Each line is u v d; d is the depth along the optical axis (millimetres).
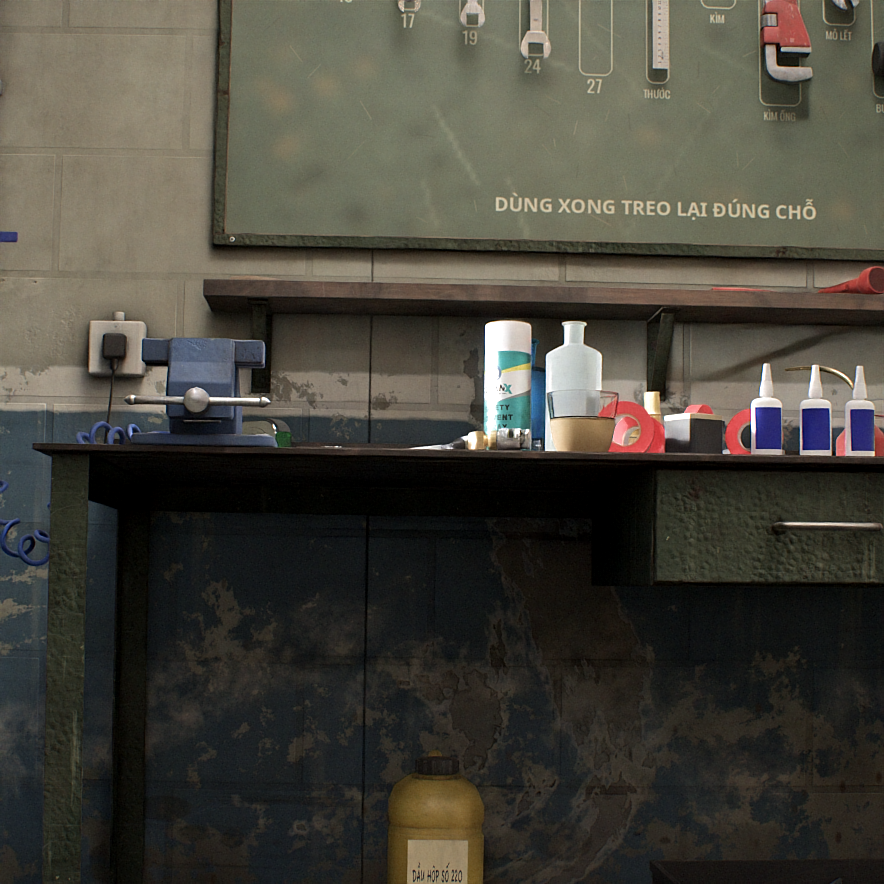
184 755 2872
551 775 2892
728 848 2894
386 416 2930
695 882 2675
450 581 2912
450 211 2948
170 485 2872
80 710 2192
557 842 2884
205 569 2898
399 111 2958
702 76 2984
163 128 2955
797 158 2979
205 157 2953
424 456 2215
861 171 2981
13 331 2917
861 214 2975
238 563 2901
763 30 2941
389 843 2529
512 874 2877
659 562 2238
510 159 2959
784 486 2252
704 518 2245
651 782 2898
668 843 2891
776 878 2681
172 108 2958
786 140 2981
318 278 2944
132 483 2847
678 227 2961
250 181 2939
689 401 2952
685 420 2284
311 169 2944
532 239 2950
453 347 2944
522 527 2924
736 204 2968
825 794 2907
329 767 2879
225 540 2903
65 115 2950
